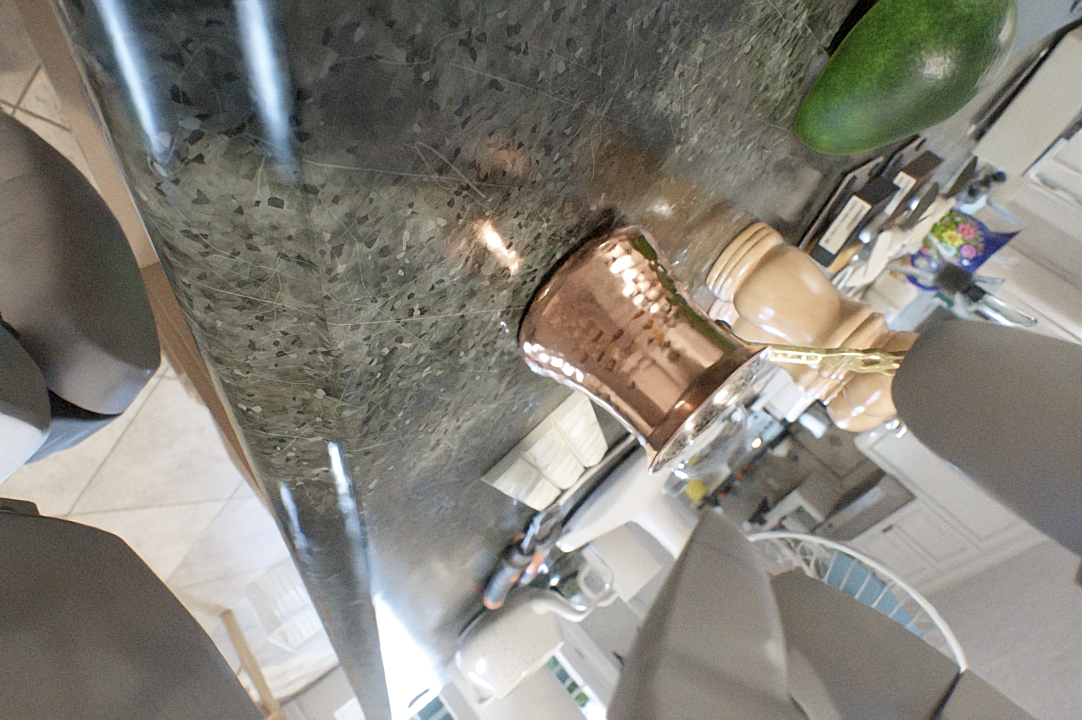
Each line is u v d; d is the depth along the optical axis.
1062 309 2.834
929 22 0.215
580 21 0.138
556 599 0.643
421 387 0.207
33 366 0.294
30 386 0.282
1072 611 2.641
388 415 0.205
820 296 0.320
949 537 3.881
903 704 0.092
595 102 0.163
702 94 0.200
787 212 0.377
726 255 0.338
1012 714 0.090
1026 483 0.074
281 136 0.112
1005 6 0.215
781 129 0.271
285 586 2.519
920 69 0.223
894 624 0.103
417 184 0.138
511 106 0.142
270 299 0.145
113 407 0.374
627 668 0.063
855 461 4.574
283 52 0.098
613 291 0.205
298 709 3.847
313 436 0.199
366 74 0.110
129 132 0.107
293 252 0.135
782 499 5.355
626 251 0.210
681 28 0.166
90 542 0.230
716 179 0.259
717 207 0.284
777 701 0.053
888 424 0.368
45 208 0.378
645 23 0.154
